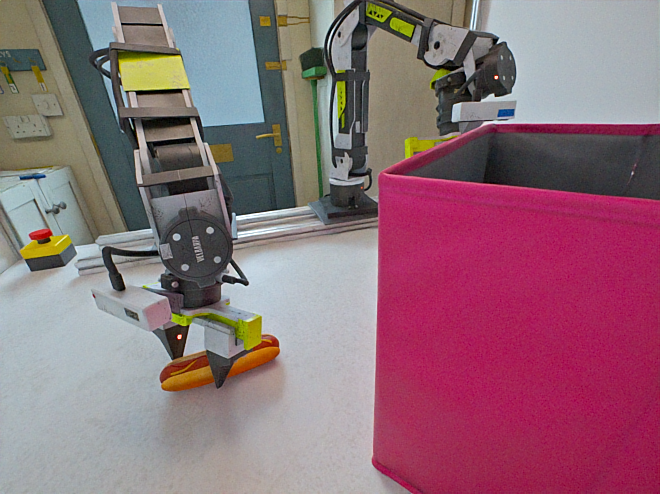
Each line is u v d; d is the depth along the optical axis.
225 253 0.290
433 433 0.221
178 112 0.342
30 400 0.383
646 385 0.131
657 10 0.501
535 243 0.132
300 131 1.706
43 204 1.190
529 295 0.142
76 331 0.498
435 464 0.235
